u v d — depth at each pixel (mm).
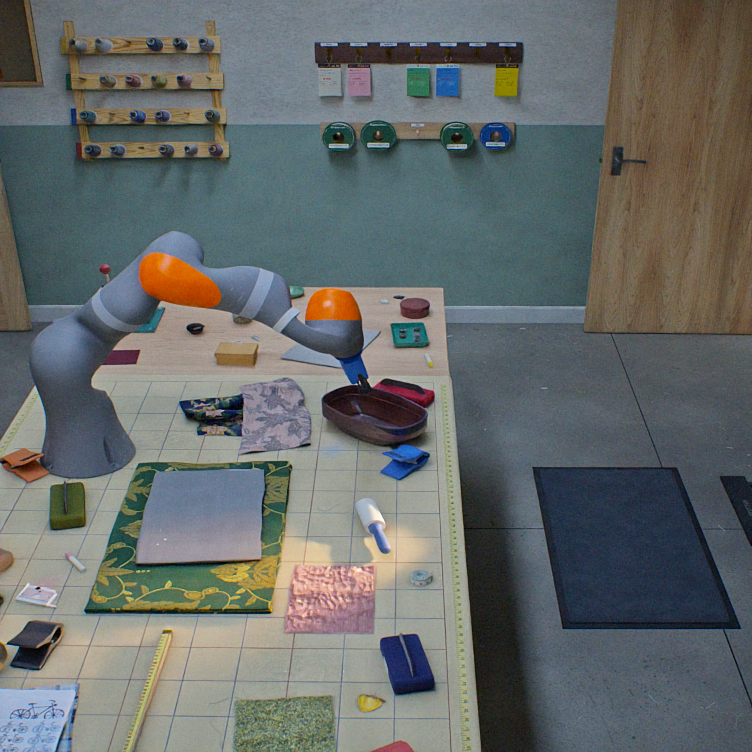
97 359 2772
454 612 2403
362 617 2386
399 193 5274
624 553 3899
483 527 4056
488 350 5360
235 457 2973
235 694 2180
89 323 2692
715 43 4721
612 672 3374
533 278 5515
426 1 4780
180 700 2164
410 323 3730
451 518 2719
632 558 3873
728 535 4006
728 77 4801
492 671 3380
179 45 4759
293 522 2705
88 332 2763
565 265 5474
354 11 4807
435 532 2668
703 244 5243
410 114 5060
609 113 4906
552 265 5475
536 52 4897
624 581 3758
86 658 2270
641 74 4805
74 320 2764
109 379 3374
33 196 5300
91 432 2849
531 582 3769
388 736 2080
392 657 2223
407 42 4864
